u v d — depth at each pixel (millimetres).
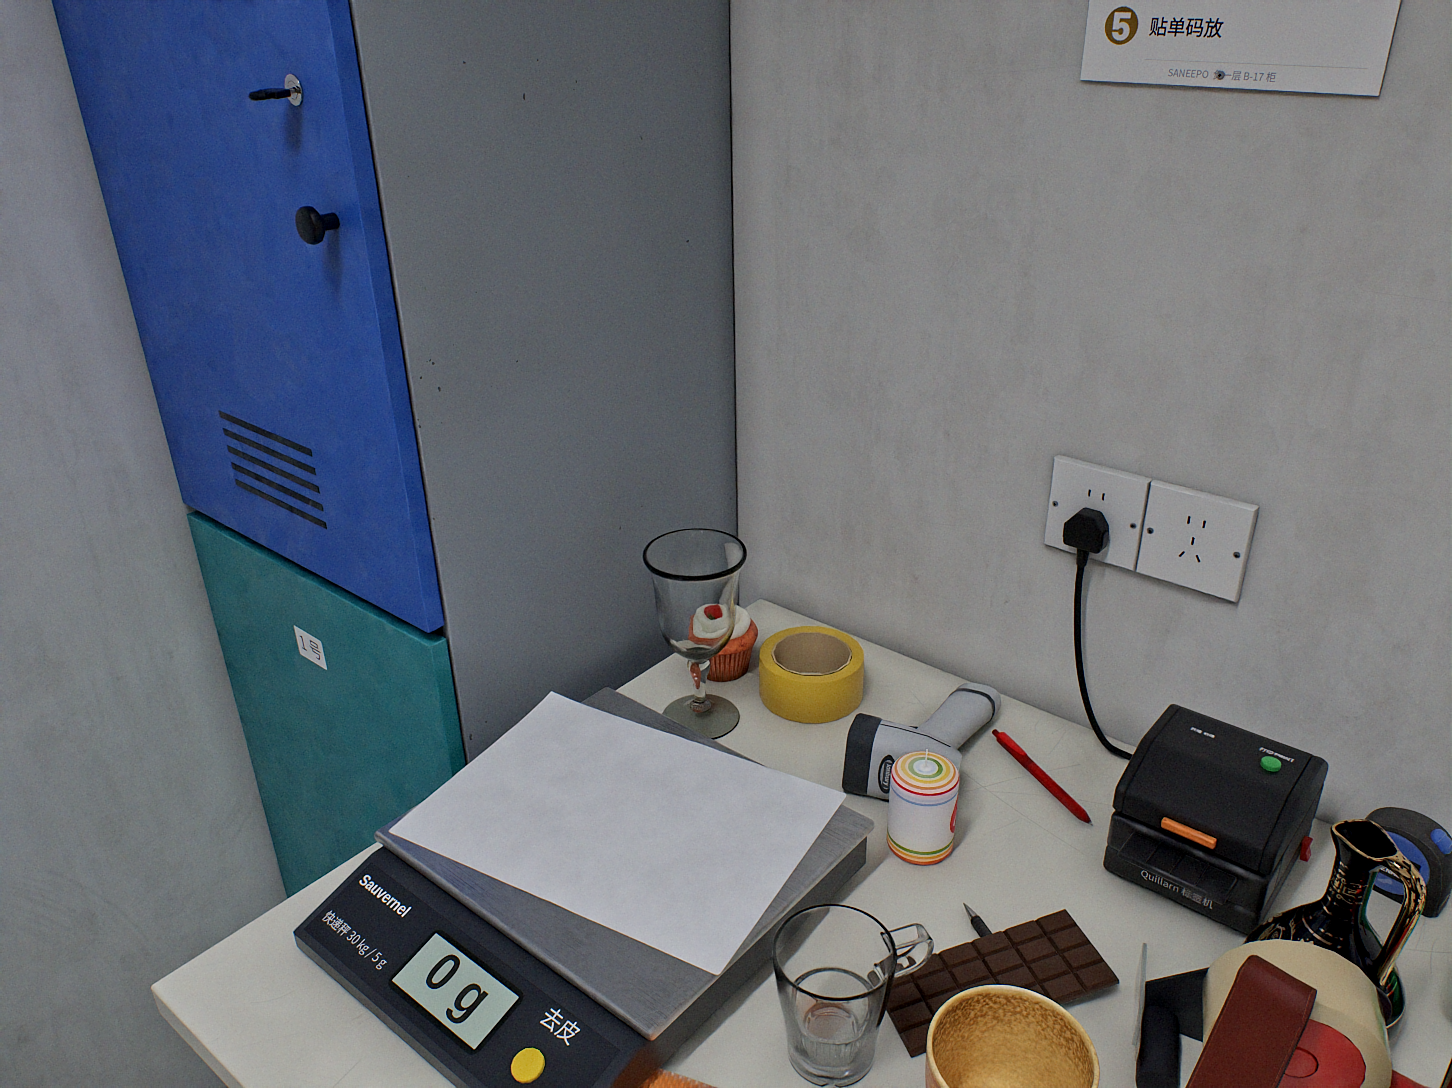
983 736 1080
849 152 1035
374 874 870
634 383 1102
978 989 715
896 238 1036
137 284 1114
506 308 955
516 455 1011
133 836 1321
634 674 1235
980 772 1033
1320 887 900
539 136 930
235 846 1434
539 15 896
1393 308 800
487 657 1055
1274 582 927
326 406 963
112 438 1173
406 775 1130
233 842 1430
